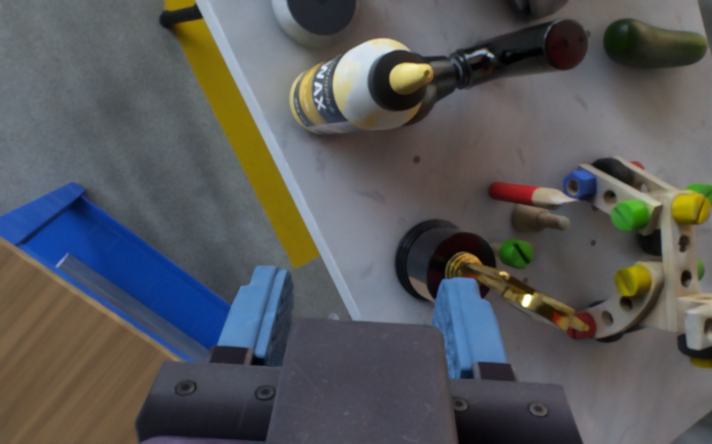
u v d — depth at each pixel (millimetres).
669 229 571
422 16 581
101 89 1151
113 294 993
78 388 507
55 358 497
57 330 495
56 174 1142
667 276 579
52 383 499
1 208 1117
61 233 1023
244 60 526
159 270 1090
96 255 1048
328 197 570
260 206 1293
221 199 1261
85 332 503
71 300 496
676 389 777
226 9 515
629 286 583
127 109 1173
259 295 171
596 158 681
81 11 1122
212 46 1215
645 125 700
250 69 528
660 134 711
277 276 181
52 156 1136
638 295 599
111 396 518
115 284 1066
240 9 519
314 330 116
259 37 528
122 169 1184
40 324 490
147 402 125
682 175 732
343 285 592
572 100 658
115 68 1155
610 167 635
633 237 716
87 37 1131
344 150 570
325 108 448
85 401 510
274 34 532
